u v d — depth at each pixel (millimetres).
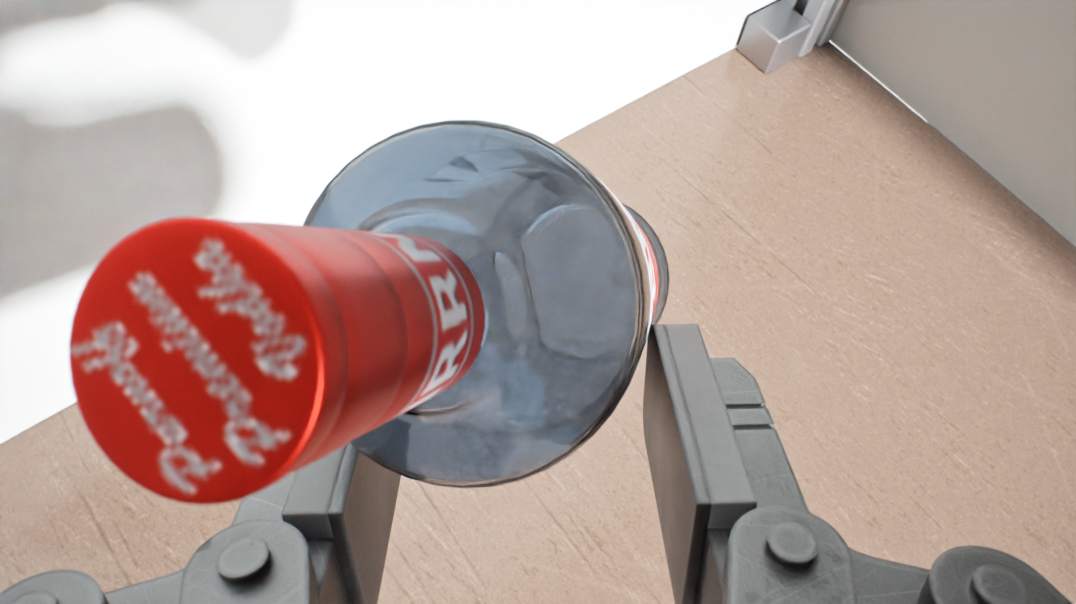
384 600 407
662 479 104
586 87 542
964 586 71
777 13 611
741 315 511
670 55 582
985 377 502
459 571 417
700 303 513
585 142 575
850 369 497
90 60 297
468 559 421
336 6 353
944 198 576
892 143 599
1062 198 551
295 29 349
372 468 95
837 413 481
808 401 484
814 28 611
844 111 612
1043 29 501
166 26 307
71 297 383
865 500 454
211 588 71
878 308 522
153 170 357
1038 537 451
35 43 278
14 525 410
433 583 413
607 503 442
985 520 453
